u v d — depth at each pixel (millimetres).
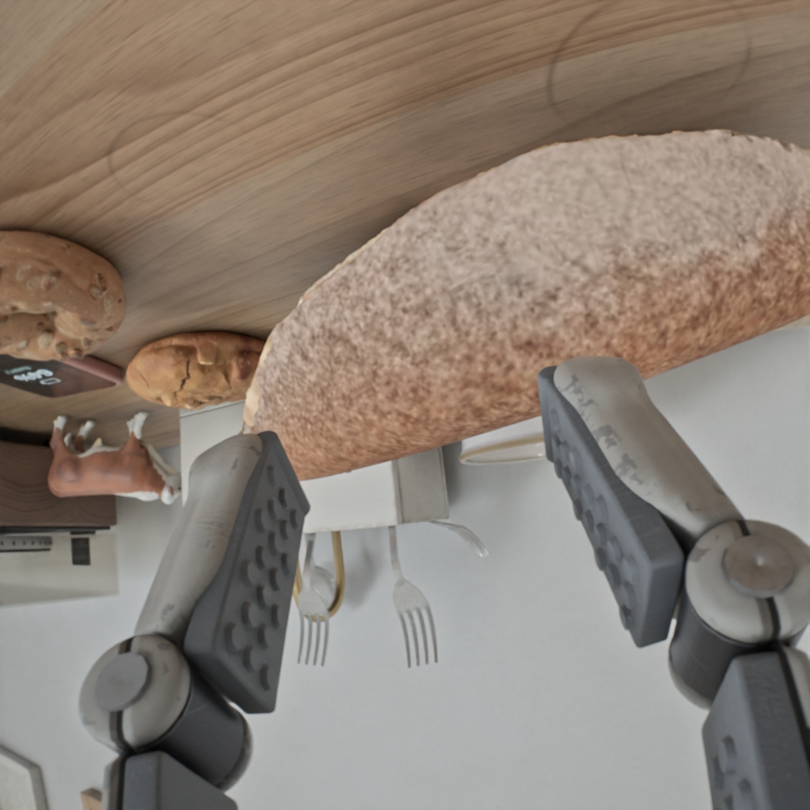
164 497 437
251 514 60
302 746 496
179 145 140
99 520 502
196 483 66
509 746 418
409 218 136
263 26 105
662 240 121
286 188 170
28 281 157
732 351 405
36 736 688
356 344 148
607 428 56
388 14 107
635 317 123
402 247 137
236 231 192
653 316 123
